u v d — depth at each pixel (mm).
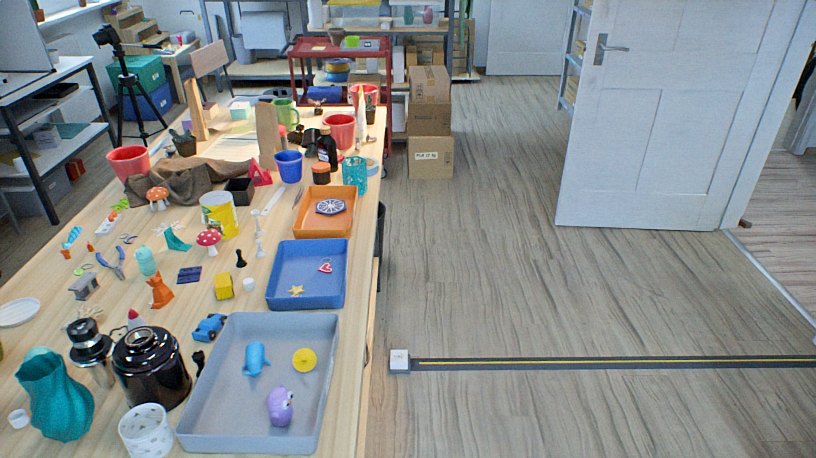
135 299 1080
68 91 3239
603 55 2466
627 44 2448
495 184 3451
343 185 1425
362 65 5130
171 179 1410
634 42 2441
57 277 1143
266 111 1498
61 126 3467
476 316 2357
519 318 2346
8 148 3177
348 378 901
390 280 2581
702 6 2324
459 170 3630
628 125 2662
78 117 3931
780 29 2350
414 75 3261
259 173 1486
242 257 1173
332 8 5357
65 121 3788
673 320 2334
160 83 4516
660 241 2874
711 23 2371
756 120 2631
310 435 748
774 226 3006
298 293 1092
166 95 4612
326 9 3570
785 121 4430
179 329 1004
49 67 3022
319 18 3412
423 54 5228
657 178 2810
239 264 1170
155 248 1238
